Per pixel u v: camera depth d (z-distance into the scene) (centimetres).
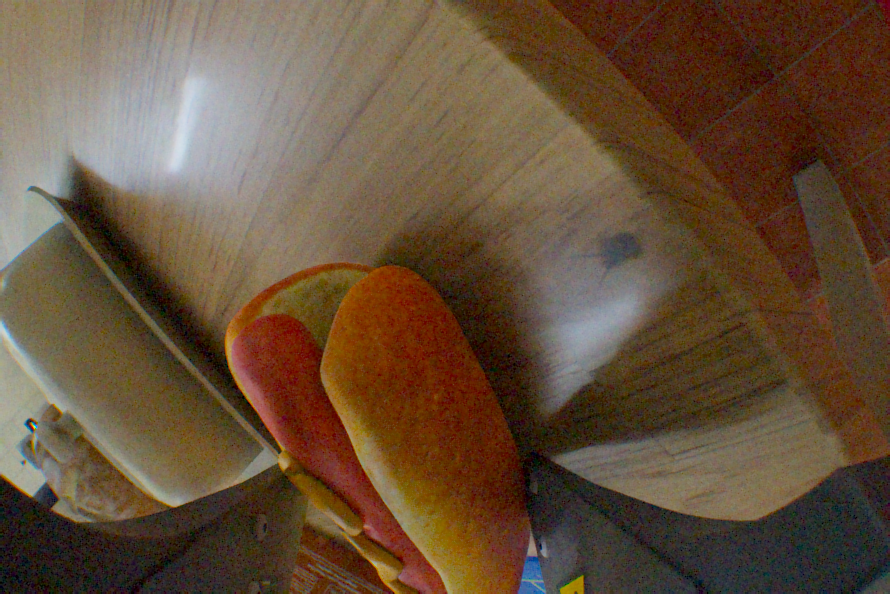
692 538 5.6
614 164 8.0
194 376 19.4
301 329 8.9
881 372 34.4
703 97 69.3
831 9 50.7
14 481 232.3
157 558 5.6
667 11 63.5
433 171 9.7
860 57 52.4
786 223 74.6
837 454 9.3
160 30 10.3
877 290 43.0
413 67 8.4
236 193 13.0
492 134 8.6
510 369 12.5
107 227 18.5
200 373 19.3
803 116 62.8
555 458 14.2
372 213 11.2
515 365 12.3
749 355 9.0
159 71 11.2
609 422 12.1
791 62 58.9
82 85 13.2
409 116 9.1
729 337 9.0
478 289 11.2
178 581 5.9
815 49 55.7
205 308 18.4
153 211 15.7
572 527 9.9
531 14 8.7
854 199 65.6
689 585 5.4
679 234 8.2
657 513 8.0
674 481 12.5
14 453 239.3
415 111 9.0
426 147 9.4
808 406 9.0
